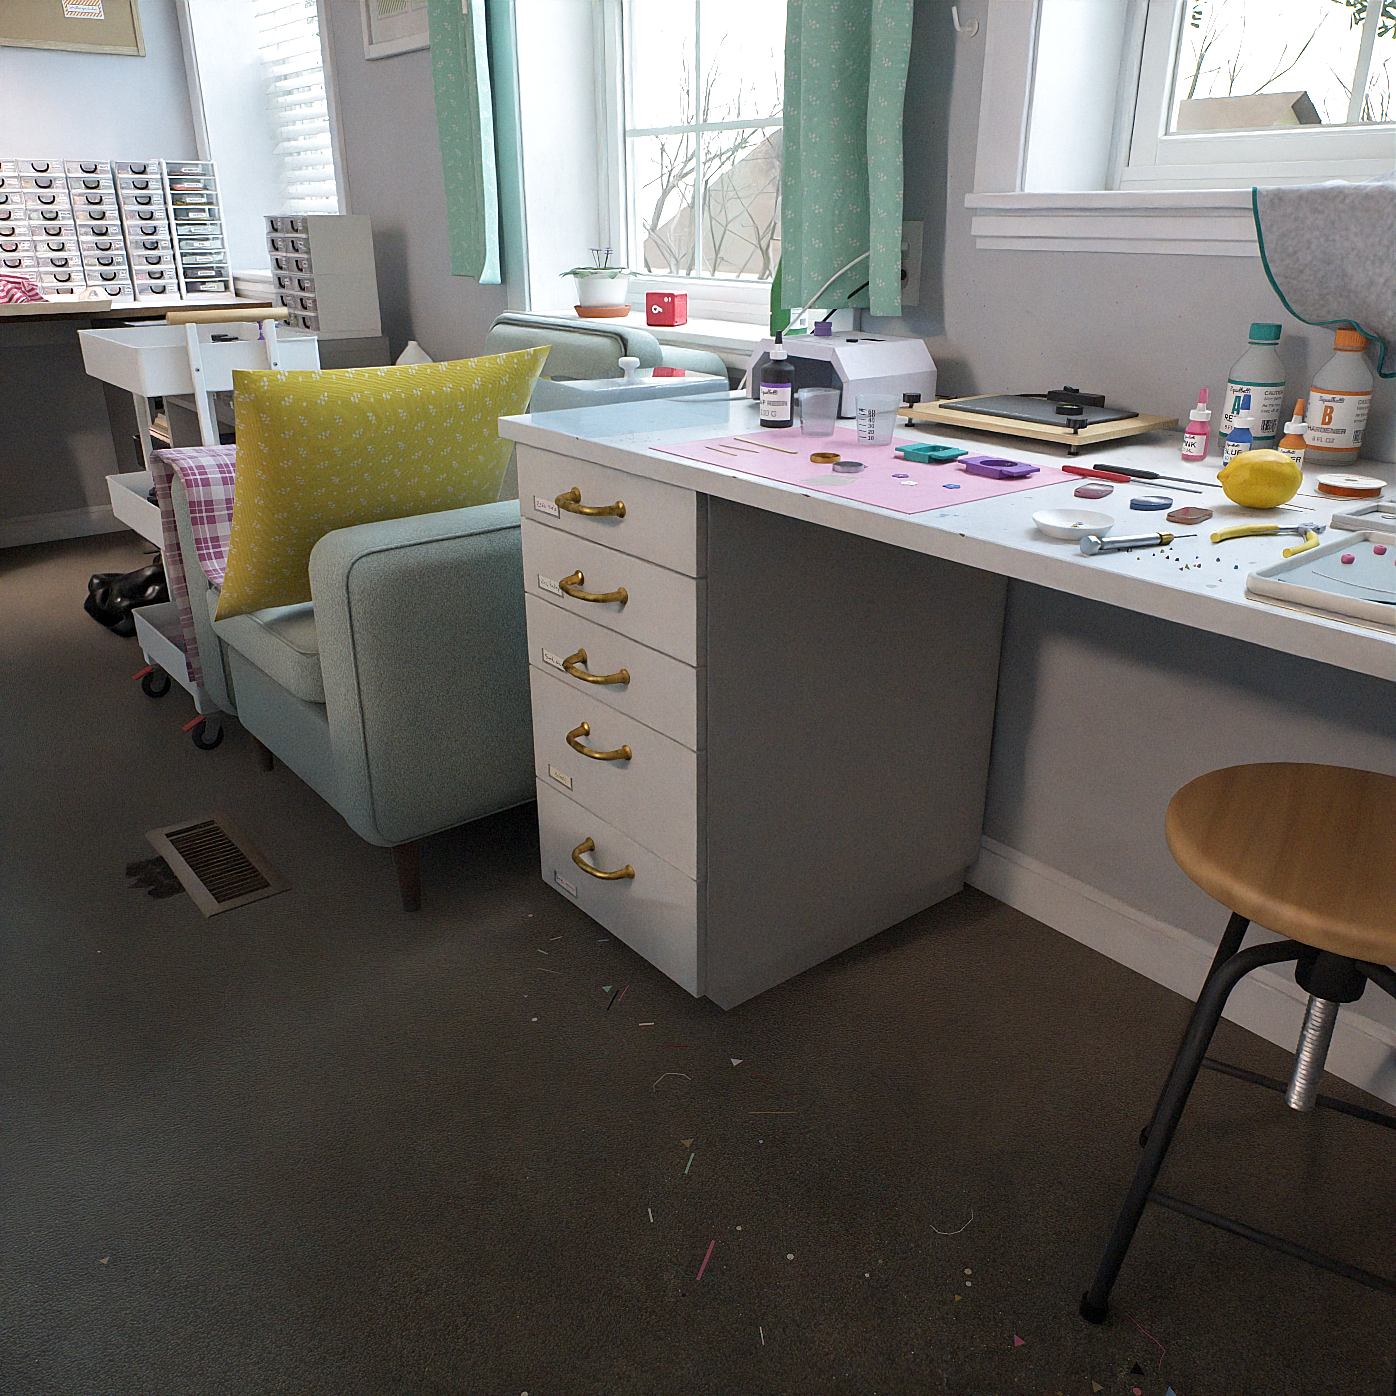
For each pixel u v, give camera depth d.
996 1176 1.317
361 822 1.684
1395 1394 1.011
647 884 1.558
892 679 1.584
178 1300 1.165
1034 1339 1.126
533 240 2.464
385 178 2.878
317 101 3.504
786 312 1.948
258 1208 1.273
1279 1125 1.391
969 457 1.278
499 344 2.112
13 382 3.666
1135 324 1.452
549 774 1.698
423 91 2.640
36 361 3.688
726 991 1.576
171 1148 1.354
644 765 1.492
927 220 1.657
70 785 2.211
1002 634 1.730
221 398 2.965
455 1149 1.353
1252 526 0.972
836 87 1.586
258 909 1.819
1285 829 1.019
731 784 1.446
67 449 3.816
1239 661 1.452
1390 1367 1.099
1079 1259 1.212
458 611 1.638
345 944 1.732
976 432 1.434
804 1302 1.164
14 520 3.774
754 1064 1.489
